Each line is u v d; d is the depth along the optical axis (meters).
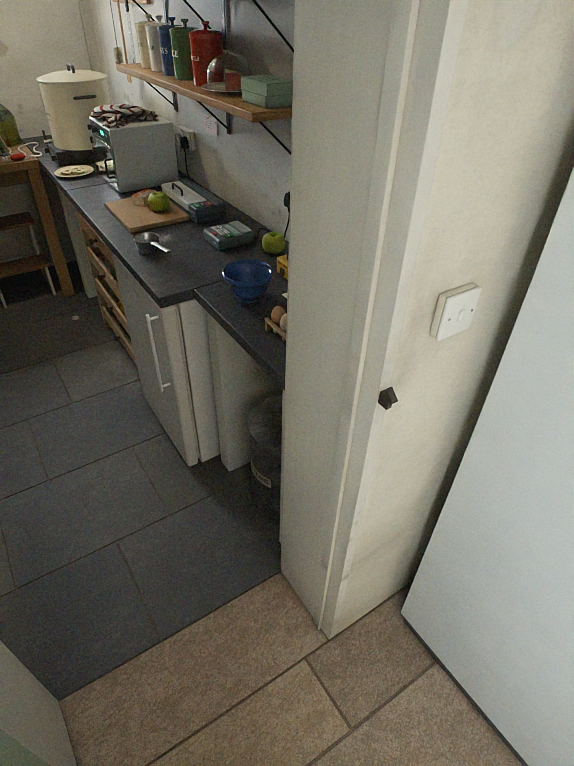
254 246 1.840
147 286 1.599
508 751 1.364
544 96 0.681
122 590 1.717
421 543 1.571
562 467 0.877
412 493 1.266
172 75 1.891
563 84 0.690
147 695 1.461
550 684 1.101
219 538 1.890
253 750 1.360
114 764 1.322
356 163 0.718
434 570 1.354
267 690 1.482
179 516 1.963
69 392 2.523
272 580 1.763
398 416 0.976
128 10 2.275
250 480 2.116
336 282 0.868
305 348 1.048
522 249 0.885
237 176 2.053
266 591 1.730
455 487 1.154
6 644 1.559
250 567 1.800
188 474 2.129
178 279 1.629
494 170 0.712
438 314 0.825
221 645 1.583
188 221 2.015
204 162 2.273
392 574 1.587
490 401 0.970
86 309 3.146
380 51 0.608
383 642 1.601
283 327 1.326
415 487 1.253
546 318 0.803
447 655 1.453
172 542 1.871
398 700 1.467
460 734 1.398
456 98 0.592
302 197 0.864
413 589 1.490
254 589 1.735
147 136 2.170
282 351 1.330
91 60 3.000
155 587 1.730
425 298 0.797
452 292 0.812
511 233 0.833
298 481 1.343
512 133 0.688
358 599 1.532
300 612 1.674
